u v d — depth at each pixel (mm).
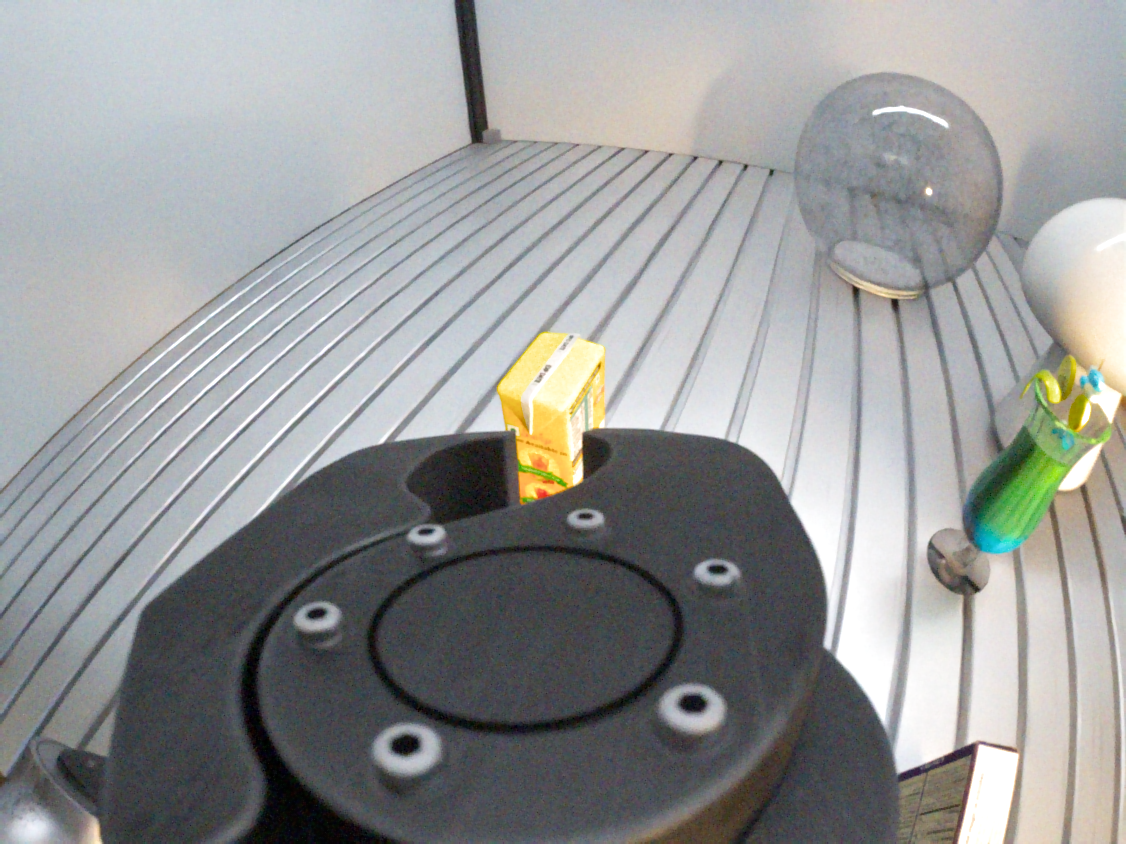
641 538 52
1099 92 425
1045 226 255
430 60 831
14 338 361
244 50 507
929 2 507
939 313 490
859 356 452
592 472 106
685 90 808
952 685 222
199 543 328
